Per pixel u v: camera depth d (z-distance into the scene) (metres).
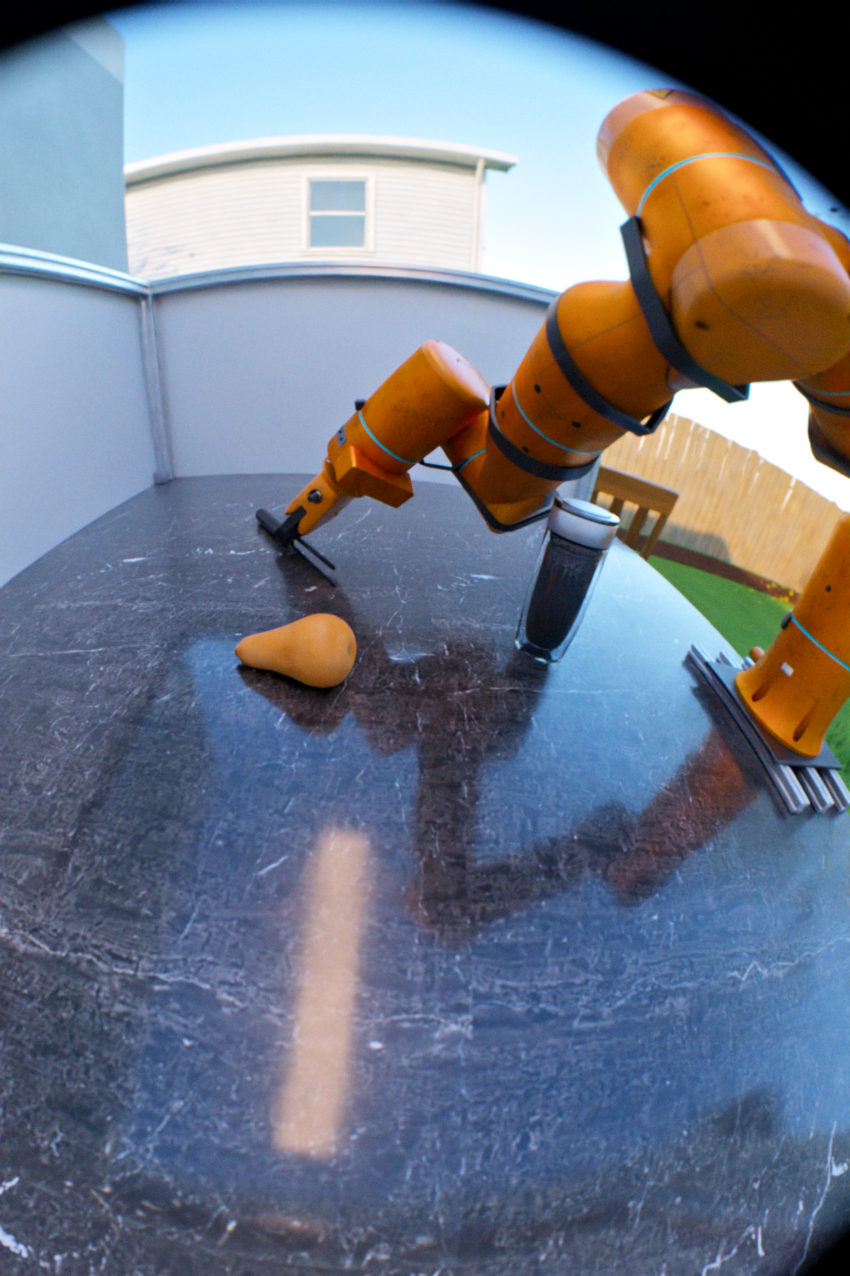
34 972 0.199
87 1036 0.177
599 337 0.140
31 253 0.324
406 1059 0.176
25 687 0.396
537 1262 0.078
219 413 0.967
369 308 0.718
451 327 0.723
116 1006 0.192
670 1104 0.126
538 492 0.353
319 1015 0.196
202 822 0.286
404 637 0.452
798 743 0.282
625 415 0.180
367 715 0.363
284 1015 0.196
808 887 0.201
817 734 0.268
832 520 2.907
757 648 0.369
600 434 0.218
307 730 0.350
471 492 0.436
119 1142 0.136
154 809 0.293
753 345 0.073
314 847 0.273
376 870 0.261
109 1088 0.157
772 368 0.078
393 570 0.581
